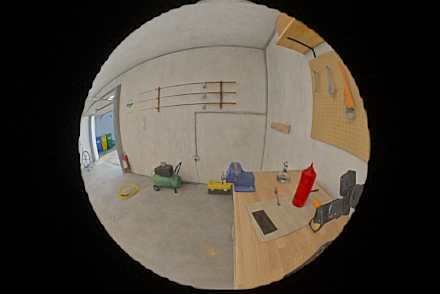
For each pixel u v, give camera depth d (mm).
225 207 1514
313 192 493
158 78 1635
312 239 210
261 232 316
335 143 431
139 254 449
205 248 832
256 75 1597
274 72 1274
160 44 1109
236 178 629
